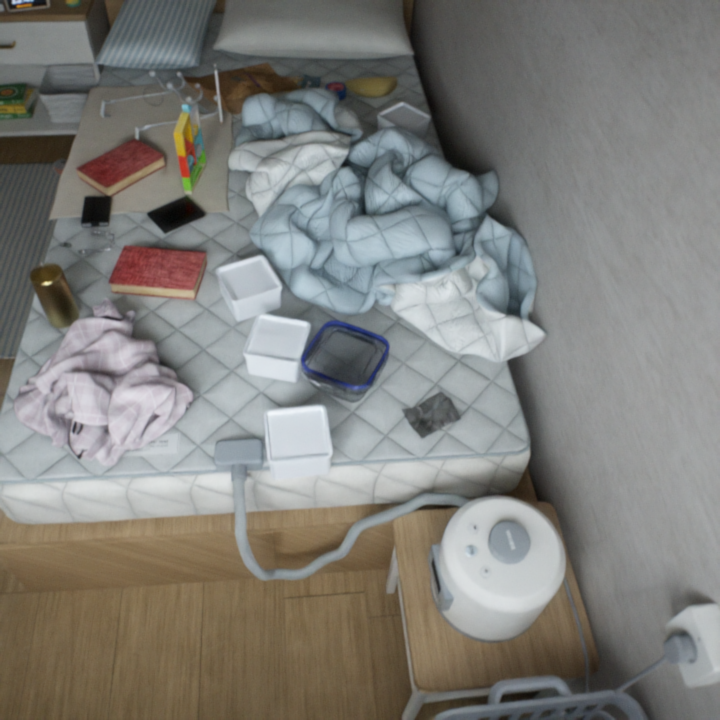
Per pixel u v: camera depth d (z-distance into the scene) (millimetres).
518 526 1101
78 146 1874
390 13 2294
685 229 898
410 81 2208
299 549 1496
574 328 1274
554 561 1091
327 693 1448
